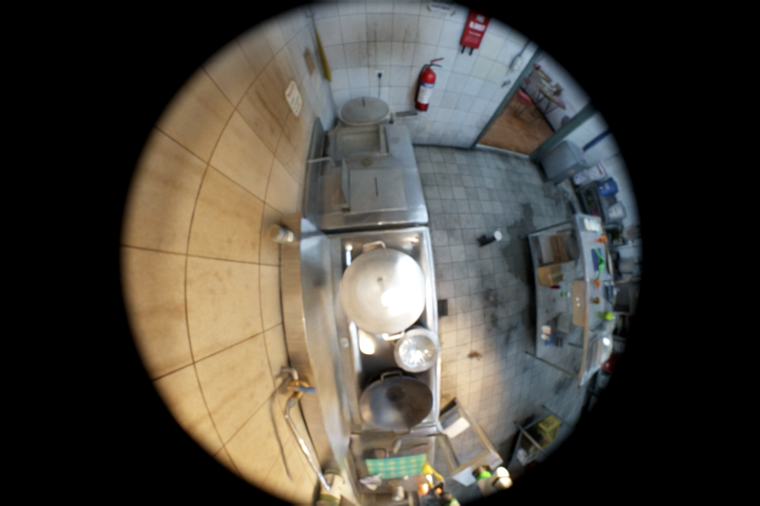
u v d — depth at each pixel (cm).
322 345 55.9
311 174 67.5
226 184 23.6
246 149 27.8
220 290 22.1
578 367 130.1
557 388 126.9
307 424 35.8
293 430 24.4
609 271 72.4
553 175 155.0
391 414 60.5
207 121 15.2
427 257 78.4
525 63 53.4
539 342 123.2
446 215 164.1
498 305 149.8
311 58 51.5
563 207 172.4
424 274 77.2
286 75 36.0
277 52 26.3
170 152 10.4
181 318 13.1
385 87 99.8
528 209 168.6
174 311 12.2
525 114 208.7
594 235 79.2
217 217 22.1
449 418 115.1
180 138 11.3
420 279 54.4
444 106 118.4
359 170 78.3
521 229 163.8
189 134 12.6
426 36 54.0
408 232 80.2
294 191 56.3
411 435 60.7
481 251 158.7
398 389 66.1
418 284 53.8
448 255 157.7
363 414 55.9
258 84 24.8
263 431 20.1
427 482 44.5
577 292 82.4
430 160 175.1
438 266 155.9
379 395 64.3
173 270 13.0
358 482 51.8
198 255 17.9
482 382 135.8
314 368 44.8
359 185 76.9
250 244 32.3
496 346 142.6
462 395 133.7
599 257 73.5
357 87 97.8
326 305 68.4
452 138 164.5
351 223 74.4
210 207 20.2
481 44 51.5
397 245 79.2
